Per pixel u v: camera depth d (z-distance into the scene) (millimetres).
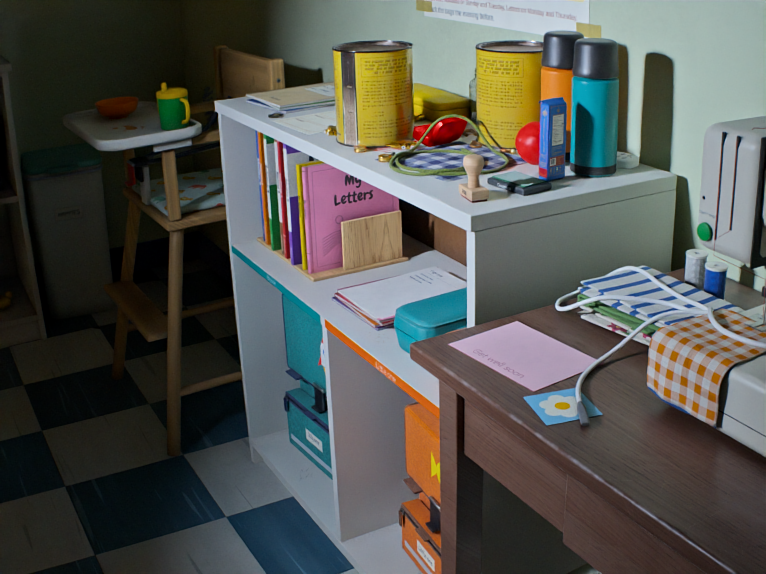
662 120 1373
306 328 2004
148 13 3224
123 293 2479
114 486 2171
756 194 835
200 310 2742
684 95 1322
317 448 2039
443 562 1233
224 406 2529
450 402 1127
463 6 1757
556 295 1298
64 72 3143
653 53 1358
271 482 2186
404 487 1896
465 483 1163
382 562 1798
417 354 1120
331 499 2001
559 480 975
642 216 1334
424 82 1941
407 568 1778
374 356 1535
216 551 1943
